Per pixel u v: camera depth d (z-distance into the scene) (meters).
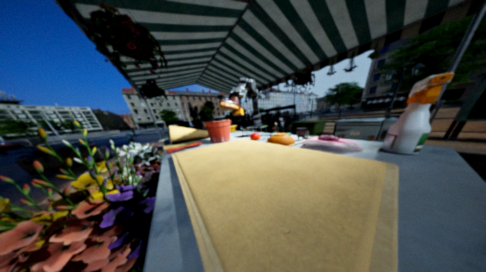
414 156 0.246
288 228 0.102
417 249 0.089
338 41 1.540
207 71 2.725
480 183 0.152
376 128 1.329
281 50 1.812
